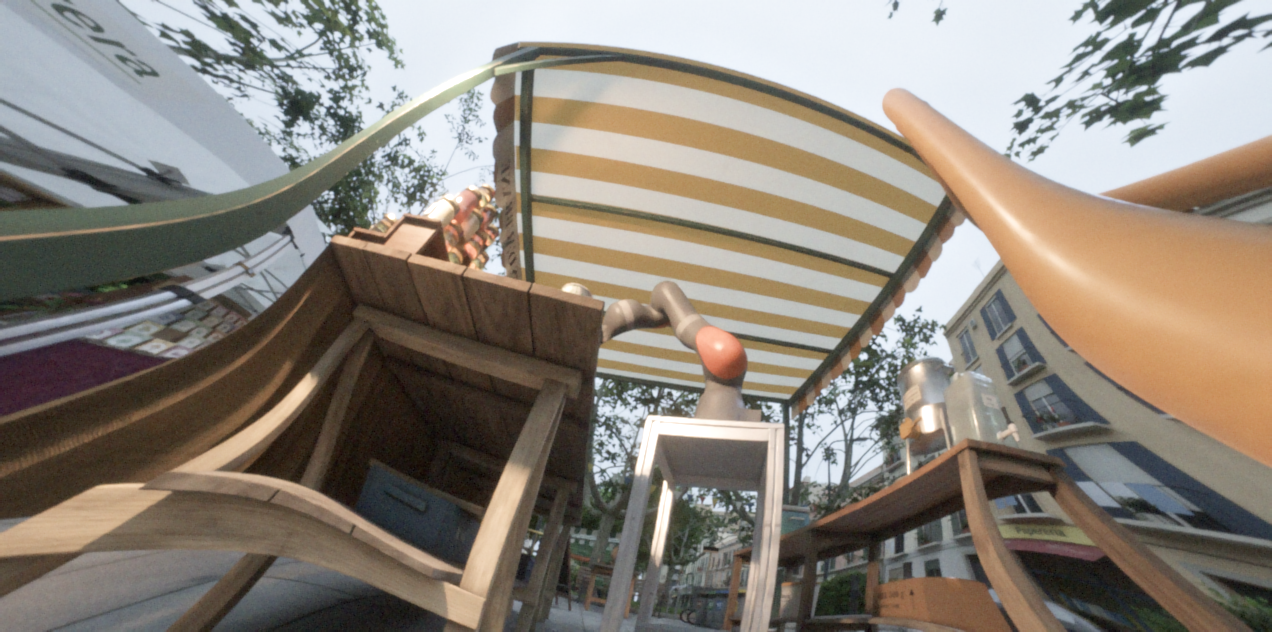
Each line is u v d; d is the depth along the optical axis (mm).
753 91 1595
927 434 1236
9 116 2393
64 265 383
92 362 1943
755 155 1855
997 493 987
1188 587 698
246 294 3968
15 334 1553
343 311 854
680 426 1040
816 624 1303
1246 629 671
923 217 1980
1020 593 602
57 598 731
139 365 2057
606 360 3418
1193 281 166
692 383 3637
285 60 6999
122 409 460
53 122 2365
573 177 2053
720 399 1232
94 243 390
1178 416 166
